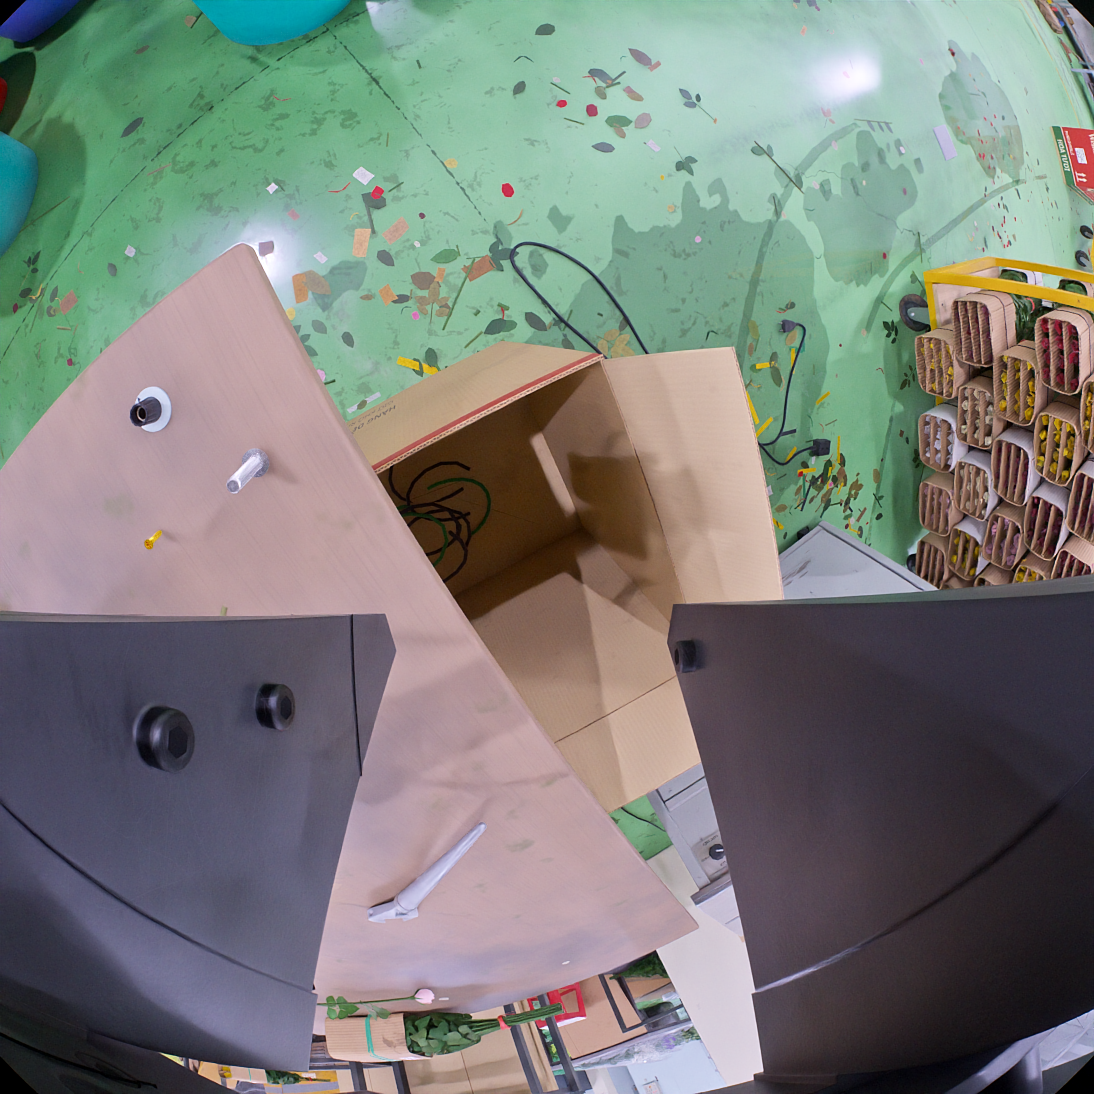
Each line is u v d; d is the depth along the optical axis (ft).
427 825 1.276
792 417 4.050
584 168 2.741
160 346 0.625
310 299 2.655
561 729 2.346
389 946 1.621
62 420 0.593
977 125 3.054
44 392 2.147
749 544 1.620
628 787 1.999
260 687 0.164
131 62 1.242
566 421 2.556
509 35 2.124
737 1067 3.333
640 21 2.210
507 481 3.548
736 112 2.725
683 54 2.410
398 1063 3.419
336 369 2.898
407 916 1.430
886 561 3.573
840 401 4.142
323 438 0.789
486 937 1.759
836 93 2.728
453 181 2.579
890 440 4.569
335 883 1.312
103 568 0.729
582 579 3.312
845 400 4.156
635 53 2.355
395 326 2.898
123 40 1.057
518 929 1.788
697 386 1.371
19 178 1.133
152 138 1.712
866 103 2.808
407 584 0.948
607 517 2.832
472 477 3.461
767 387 3.850
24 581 0.658
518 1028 3.098
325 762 0.210
